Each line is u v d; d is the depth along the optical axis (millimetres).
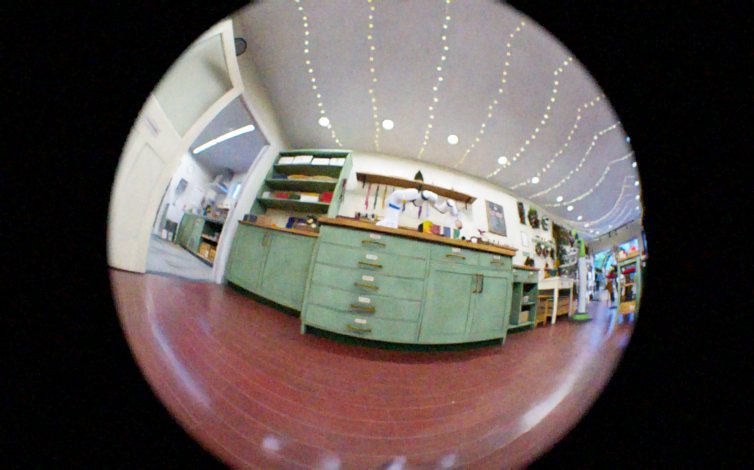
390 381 548
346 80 1073
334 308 981
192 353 173
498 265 1091
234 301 945
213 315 537
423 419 276
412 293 1022
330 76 1006
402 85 1091
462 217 1587
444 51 573
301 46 543
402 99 1274
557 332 725
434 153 2015
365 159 2187
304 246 1381
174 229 1574
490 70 570
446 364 726
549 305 1293
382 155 2221
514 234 1965
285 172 1972
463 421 222
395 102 1331
